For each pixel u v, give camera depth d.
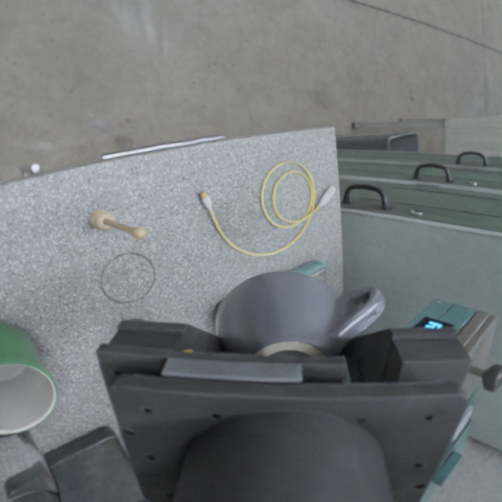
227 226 0.491
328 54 1.821
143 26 1.202
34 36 0.989
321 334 0.191
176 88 1.349
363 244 0.663
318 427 0.090
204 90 1.426
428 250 0.565
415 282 0.603
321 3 1.713
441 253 0.548
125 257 0.409
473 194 0.697
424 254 0.573
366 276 0.682
